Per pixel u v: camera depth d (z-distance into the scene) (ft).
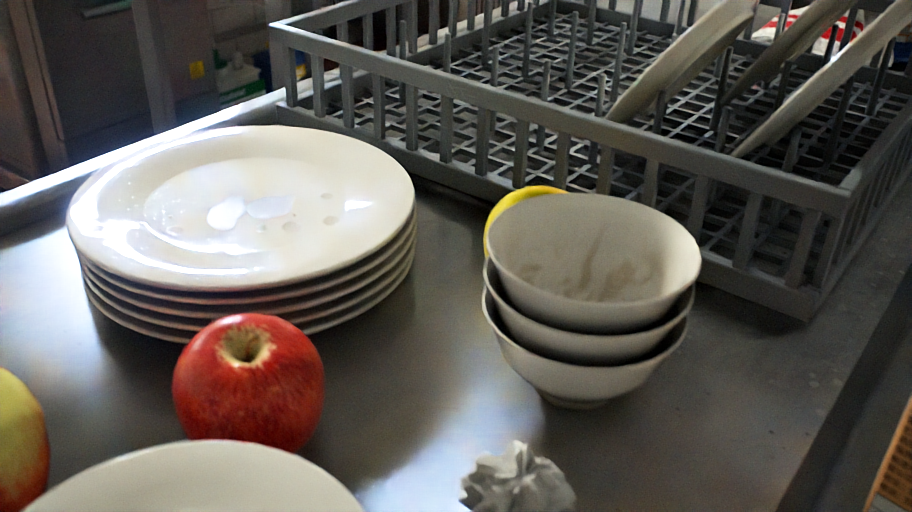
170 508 1.143
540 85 2.918
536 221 1.628
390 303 1.862
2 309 1.799
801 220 2.237
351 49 2.295
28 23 6.212
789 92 2.972
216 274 1.618
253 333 1.400
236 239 1.758
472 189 2.240
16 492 1.213
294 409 1.349
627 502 1.405
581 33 3.425
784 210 2.210
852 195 1.680
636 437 1.534
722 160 1.778
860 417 2.178
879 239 2.168
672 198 2.247
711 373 1.694
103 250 1.673
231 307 1.635
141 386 1.608
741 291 1.880
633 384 1.481
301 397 1.357
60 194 2.144
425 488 1.417
